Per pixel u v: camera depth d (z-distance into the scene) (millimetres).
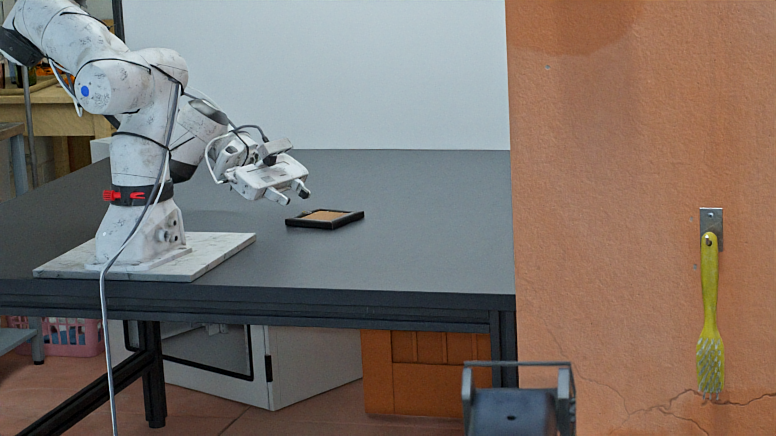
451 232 3461
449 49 4276
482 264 3199
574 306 2395
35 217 3805
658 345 2374
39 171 6424
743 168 2287
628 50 2294
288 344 4789
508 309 2996
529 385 2440
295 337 4806
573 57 2317
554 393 1272
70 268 3270
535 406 1229
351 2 4323
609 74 2309
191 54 4483
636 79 2300
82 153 6567
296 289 3106
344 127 4404
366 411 4693
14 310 3302
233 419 4745
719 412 2372
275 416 4748
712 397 2370
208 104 3637
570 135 2342
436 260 3246
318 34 4368
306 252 3361
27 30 3363
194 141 3600
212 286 3155
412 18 4286
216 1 4429
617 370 2399
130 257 3242
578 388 2421
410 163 4185
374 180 4007
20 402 4983
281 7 4381
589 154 2341
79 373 5225
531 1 2316
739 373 2351
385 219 3606
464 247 3334
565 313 2401
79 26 3311
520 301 2416
